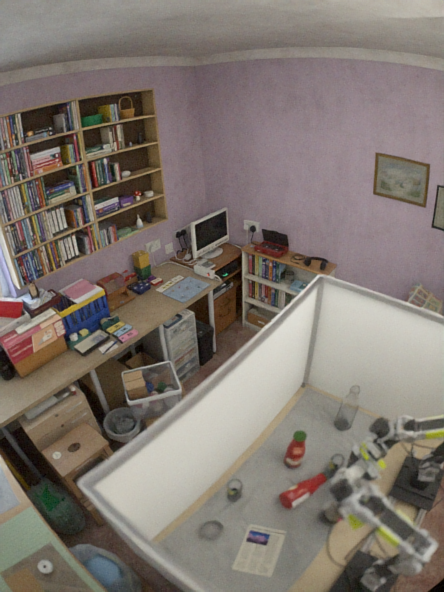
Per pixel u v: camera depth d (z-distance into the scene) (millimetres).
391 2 655
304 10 965
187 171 2968
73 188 2085
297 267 2584
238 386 1107
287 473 1256
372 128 1897
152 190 2732
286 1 871
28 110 1706
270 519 1080
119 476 779
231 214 3117
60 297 2087
